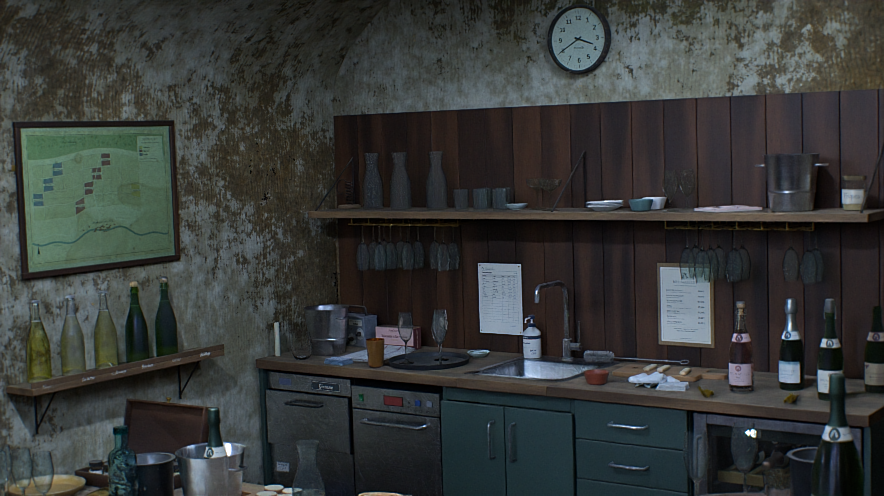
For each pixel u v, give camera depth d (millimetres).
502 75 5611
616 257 5345
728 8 5019
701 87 5096
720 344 5117
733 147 5017
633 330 5328
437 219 5819
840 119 4773
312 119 6043
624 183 5296
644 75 5230
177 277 5365
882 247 4723
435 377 5176
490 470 5084
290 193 5936
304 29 5714
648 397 4646
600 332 5418
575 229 5445
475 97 5699
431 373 5228
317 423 5589
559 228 5487
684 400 4566
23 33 4627
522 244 5599
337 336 5752
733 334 5083
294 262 5970
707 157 5082
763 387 4715
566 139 5432
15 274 4722
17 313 4732
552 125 5465
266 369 5760
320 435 5584
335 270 6211
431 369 5298
